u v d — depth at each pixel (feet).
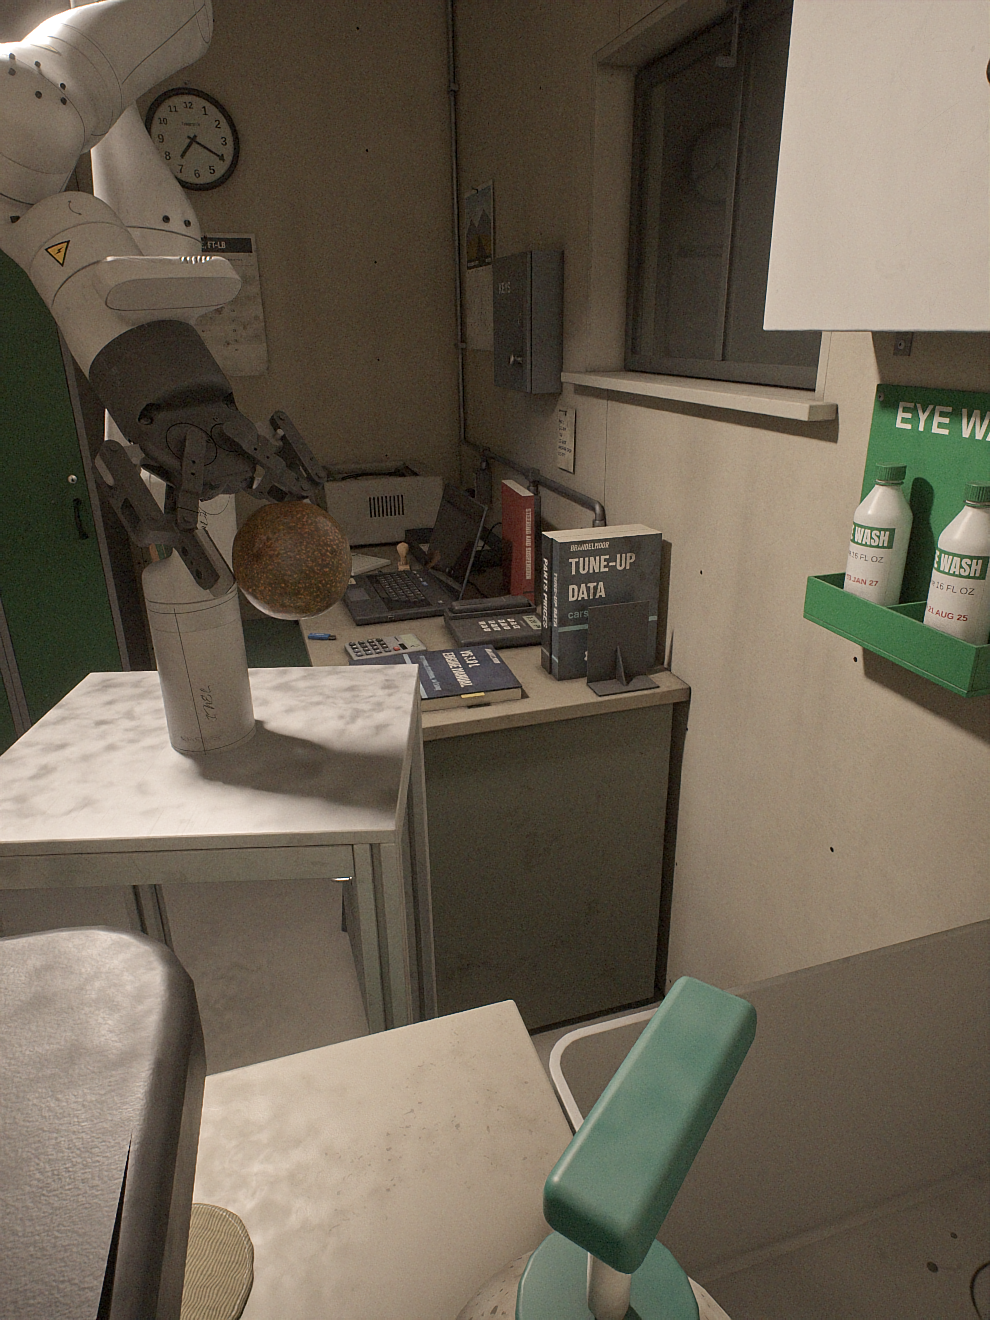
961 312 2.291
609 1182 0.683
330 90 7.938
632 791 5.180
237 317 8.329
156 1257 0.519
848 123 2.602
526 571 6.278
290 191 8.122
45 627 7.406
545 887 5.229
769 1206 2.536
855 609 3.150
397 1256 1.456
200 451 1.679
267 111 7.842
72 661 7.576
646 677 5.092
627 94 5.323
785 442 3.875
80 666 7.612
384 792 2.694
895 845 3.503
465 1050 1.866
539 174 6.286
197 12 2.382
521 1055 1.852
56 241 1.664
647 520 5.292
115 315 1.649
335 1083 1.789
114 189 2.418
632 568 4.977
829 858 3.939
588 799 5.096
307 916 6.809
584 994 5.653
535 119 6.231
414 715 3.463
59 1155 0.563
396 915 2.616
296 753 2.947
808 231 2.834
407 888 3.989
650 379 5.068
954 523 2.749
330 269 8.464
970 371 2.868
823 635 3.783
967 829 3.124
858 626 3.146
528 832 5.043
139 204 2.427
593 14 5.159
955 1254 2.574
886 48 2.426
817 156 2.750
